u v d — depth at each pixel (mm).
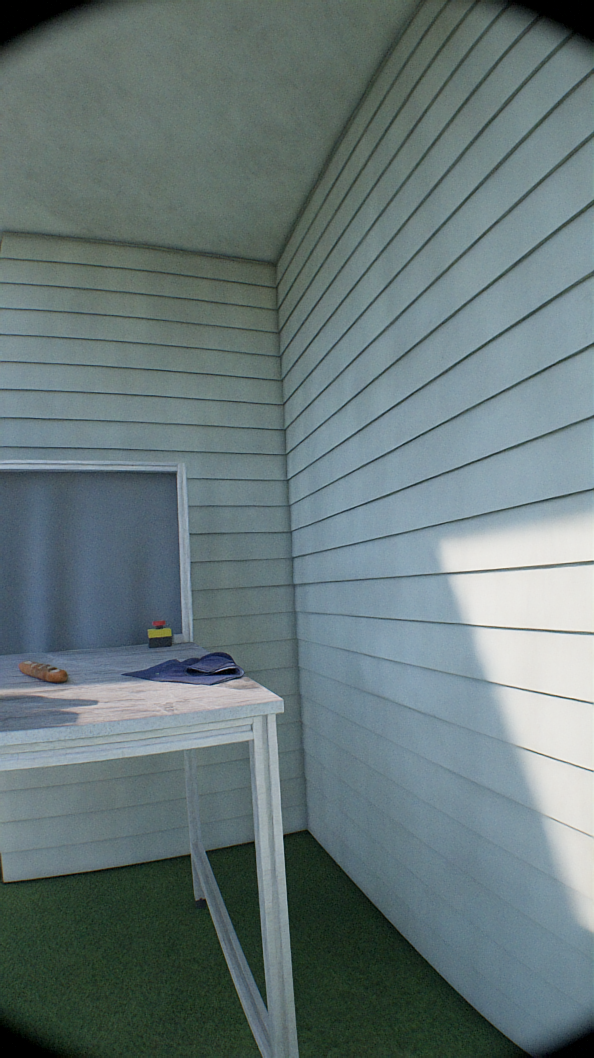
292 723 2075
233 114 1471
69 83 1275
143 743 657
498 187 932
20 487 1557
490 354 992
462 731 1102
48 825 1709
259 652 2059
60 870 1696
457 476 1105
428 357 1190
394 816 1369
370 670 1504
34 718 655
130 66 1254
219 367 2141
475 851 1046
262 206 1914
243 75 1330
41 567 1542
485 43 906
